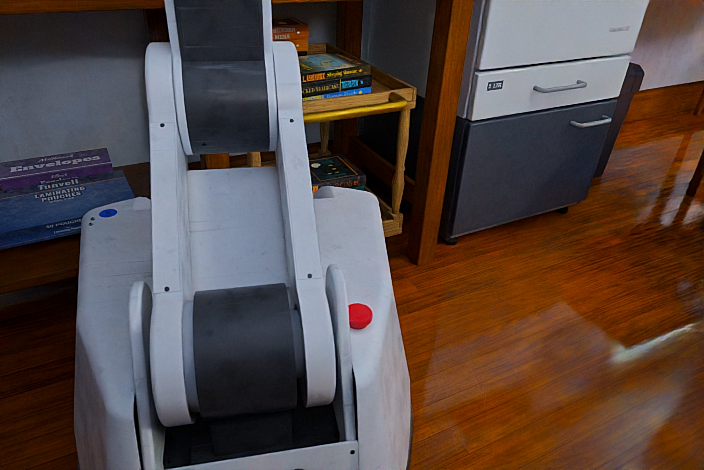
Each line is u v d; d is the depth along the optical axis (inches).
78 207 46.77
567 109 58.25
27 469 36.29
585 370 46.26
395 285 55.43
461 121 53.58
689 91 106.19
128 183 55.52
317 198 41.76
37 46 51.67
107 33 53.92
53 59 52.84
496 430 40.58
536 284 56.58
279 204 30.57
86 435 28.35
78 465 33.17
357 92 48.97
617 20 55.00
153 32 52.40
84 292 29.59
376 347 27.01
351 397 25.55
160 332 22.43
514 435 40.26
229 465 24.48
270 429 26.47
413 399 42.79
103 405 23.95
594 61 56.49
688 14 95.26
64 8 31.92
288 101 27.82
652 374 46.18
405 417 33.22
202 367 22.29
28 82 52.81
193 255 28.78
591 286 56.67
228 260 29.00
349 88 48.08
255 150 30.10
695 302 55.05
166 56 26.89
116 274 30.97
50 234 43.81
